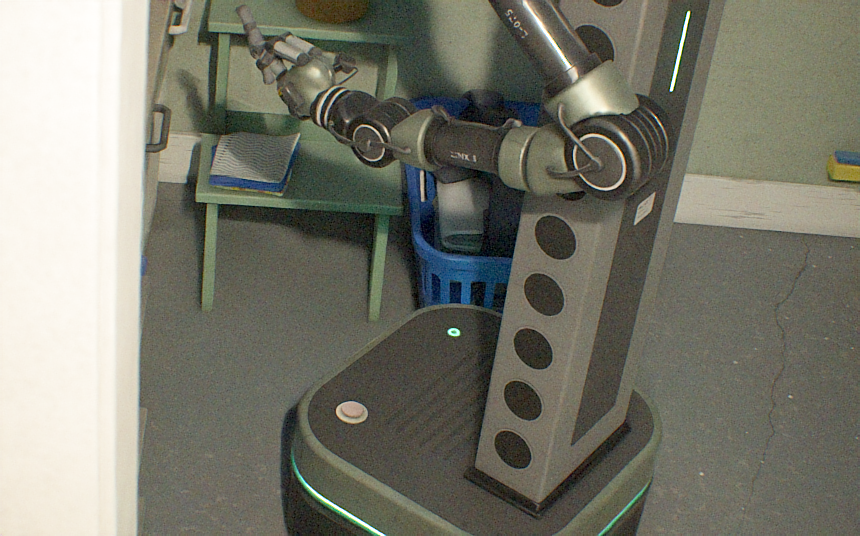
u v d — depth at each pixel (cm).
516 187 201.3
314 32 300.7
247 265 325.6
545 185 197.2
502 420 238.4
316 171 309.1
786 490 290.6
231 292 318.2
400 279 327.6
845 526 284.6
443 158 207.0
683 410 305.2
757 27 328.6
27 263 70.3
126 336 81.6
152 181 315.4
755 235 354.3
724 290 336.9
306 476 252.8
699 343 321.9
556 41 189.5
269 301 317.4
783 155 346.8
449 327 275.2
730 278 340.5
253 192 301.4
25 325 72.3
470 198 328.2
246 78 332.8
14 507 78.8
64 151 67.1
